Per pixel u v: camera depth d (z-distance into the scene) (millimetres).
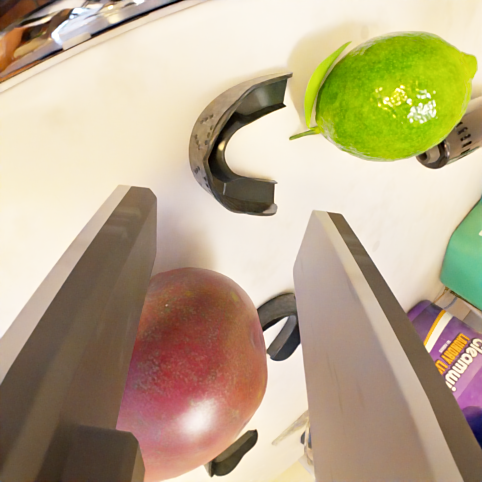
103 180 105
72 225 105
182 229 133
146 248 66
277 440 321
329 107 122
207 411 80
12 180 87
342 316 52
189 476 250
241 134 128
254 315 106
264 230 161
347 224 70
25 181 90
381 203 219
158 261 133
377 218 225
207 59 106
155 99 102
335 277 57
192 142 114
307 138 150
